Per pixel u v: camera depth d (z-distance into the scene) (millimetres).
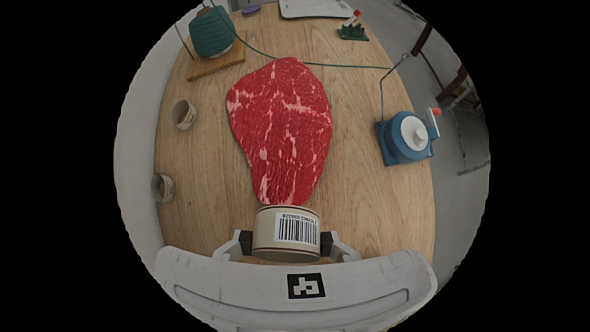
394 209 290
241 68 343
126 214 160
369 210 291
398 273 88
